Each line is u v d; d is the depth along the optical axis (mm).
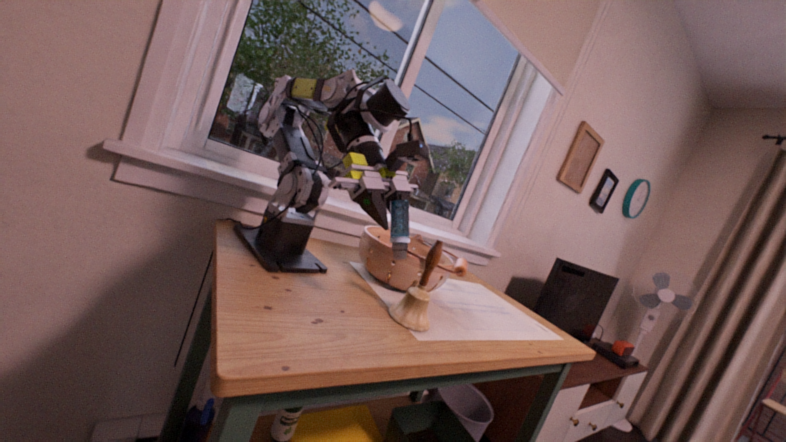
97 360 697
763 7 1407
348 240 954
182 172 670
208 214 730
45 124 552
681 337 2051
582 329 1620
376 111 469
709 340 1964
